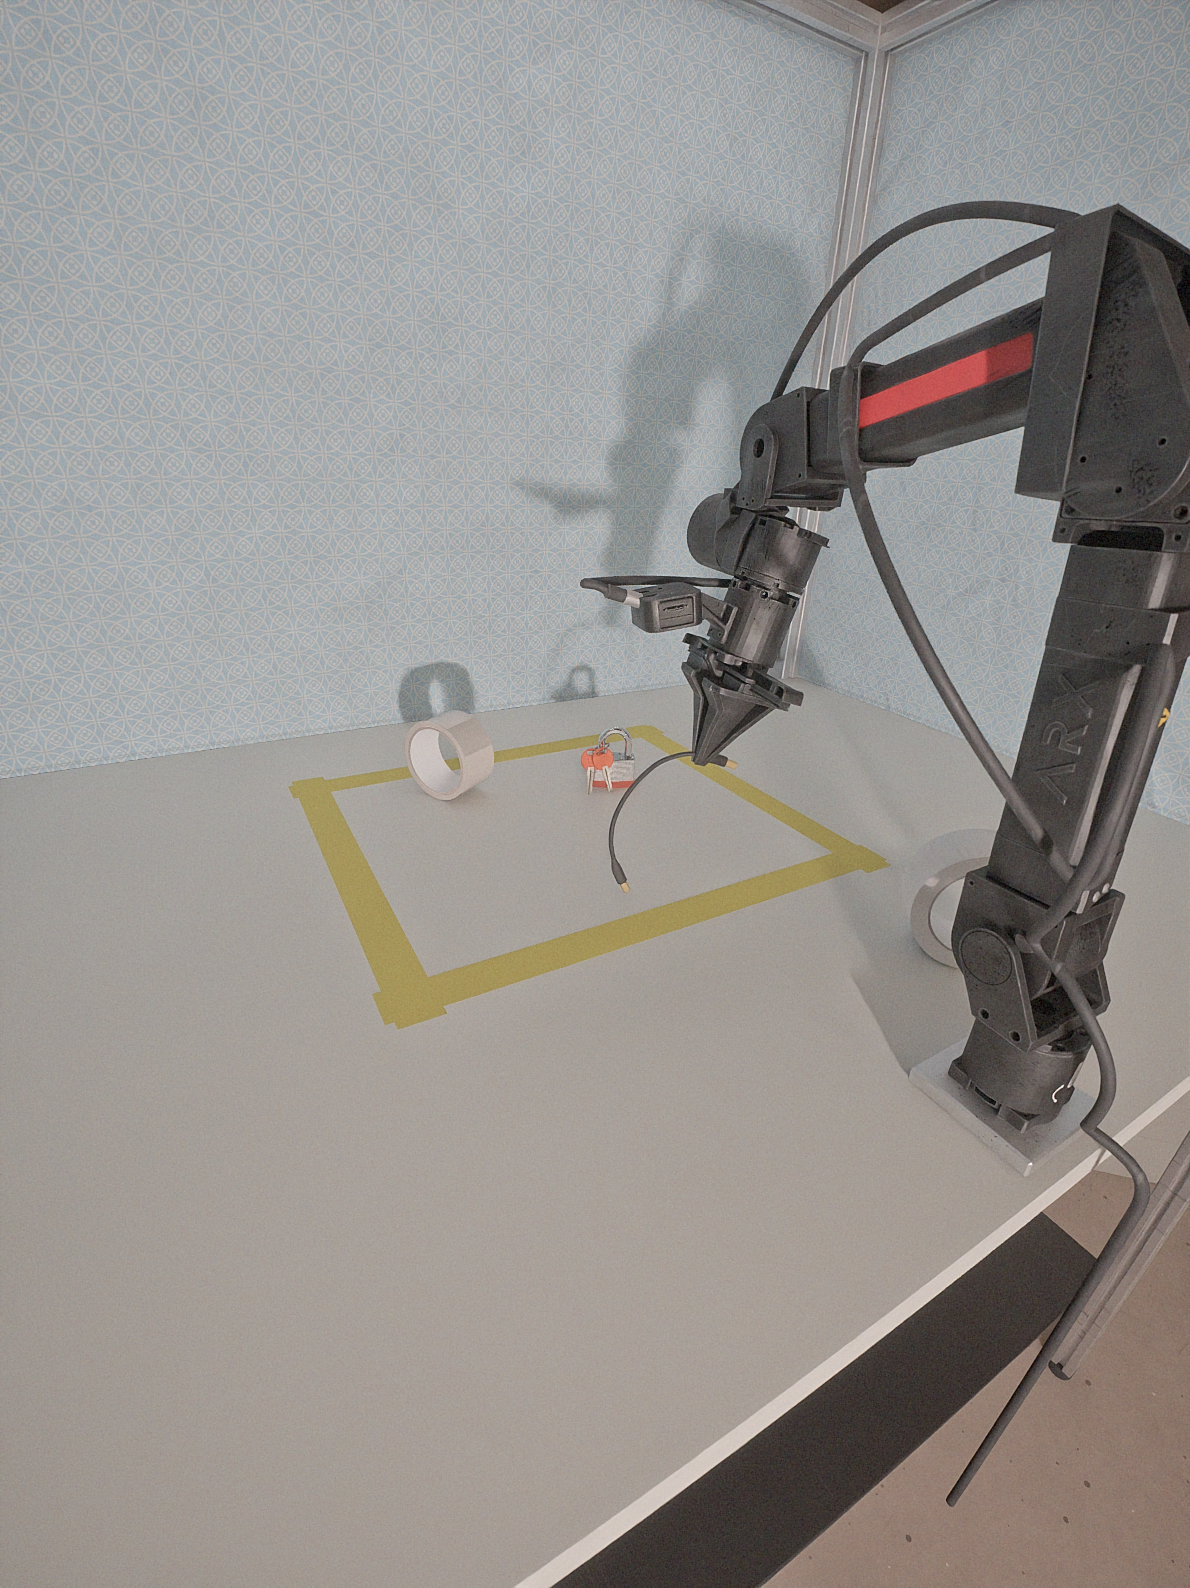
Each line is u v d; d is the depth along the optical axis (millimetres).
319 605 925
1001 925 402
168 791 813
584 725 1068
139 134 666
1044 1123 424
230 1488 267
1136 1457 983
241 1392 296
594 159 870
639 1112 439
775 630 551
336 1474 273
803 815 822
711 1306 337
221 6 656
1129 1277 952
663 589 546
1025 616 967
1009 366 351
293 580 898
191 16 649
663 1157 411
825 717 1149
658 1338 324
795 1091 458
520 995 530
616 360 987
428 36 742
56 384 711
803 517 1226
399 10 721
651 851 733
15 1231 352
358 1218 369
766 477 501
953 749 1041
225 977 533
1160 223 752
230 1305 327
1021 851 388
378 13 714
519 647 1092
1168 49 712
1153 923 648
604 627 1152
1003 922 400
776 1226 375
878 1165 410
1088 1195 1367
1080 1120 427
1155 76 726
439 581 990
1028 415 331
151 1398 292
